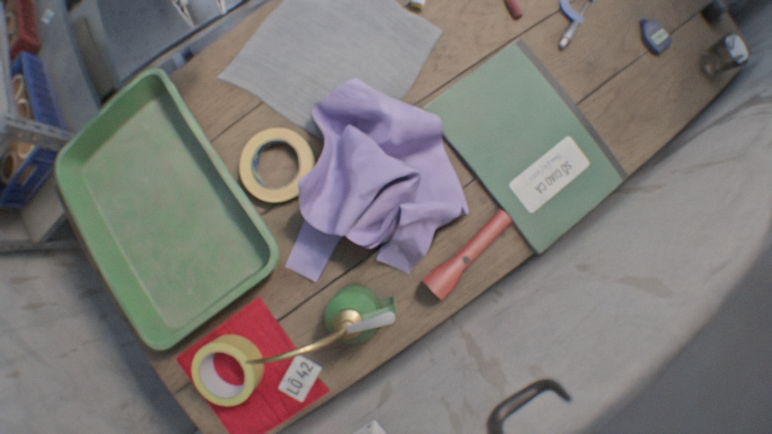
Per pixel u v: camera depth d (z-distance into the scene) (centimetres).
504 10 62.8
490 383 38.1
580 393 27.3
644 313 30.4
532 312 47.0
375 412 49.7
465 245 59.1
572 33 60.9
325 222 55.7
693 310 25.7
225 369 60.2
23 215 93.9
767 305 16.7
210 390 55.8
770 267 18.8
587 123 60.8
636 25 63.0
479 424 32.6
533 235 60.1
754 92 51.6
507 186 60.3
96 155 61.3
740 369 15.0
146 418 106.0
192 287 60.7
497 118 60.7
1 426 52.6
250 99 62.0
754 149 37.5
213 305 55.3
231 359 60.1
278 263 61.1
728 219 31.7
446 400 40.8
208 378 57.5
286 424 60.2
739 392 13.8
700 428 14.2
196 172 61.3
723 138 48.7
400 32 62.1
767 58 57.6
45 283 99.1
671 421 16.3
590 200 60.3
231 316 60.8
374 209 54.4
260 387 60.3
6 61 56.0
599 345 31.2
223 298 55.0
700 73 62.8
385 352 60.7
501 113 60.7
